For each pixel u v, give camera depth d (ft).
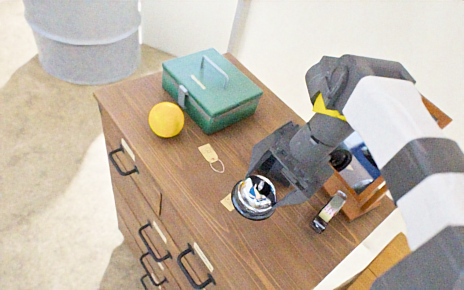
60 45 5.531
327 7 2.601
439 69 2.138
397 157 0.926
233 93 2.381
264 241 1.921
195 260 2.098
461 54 1.996
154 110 2.143
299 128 1.726
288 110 2.761
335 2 2.538
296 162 1.574
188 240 2.052
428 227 0.769
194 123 2.438
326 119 1.378
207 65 2.541
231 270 1.769
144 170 2.230
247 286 1.730
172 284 2.929
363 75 1.088
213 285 2.002
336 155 2.159
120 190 3.156
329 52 2.769
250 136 2.467
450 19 1.950
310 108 3.185
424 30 2.224
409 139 0.901
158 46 7.314
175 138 2.304
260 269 1.805
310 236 2.005
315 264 1.891
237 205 1.756
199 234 1.868
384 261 2.219
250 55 3.488
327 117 1.371
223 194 2.078
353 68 1.149
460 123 2.179
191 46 7.016
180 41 7.021
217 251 1.823
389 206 2.291
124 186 2.940
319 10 2.660
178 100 2.428
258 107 2.708
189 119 2.455
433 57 2.170
